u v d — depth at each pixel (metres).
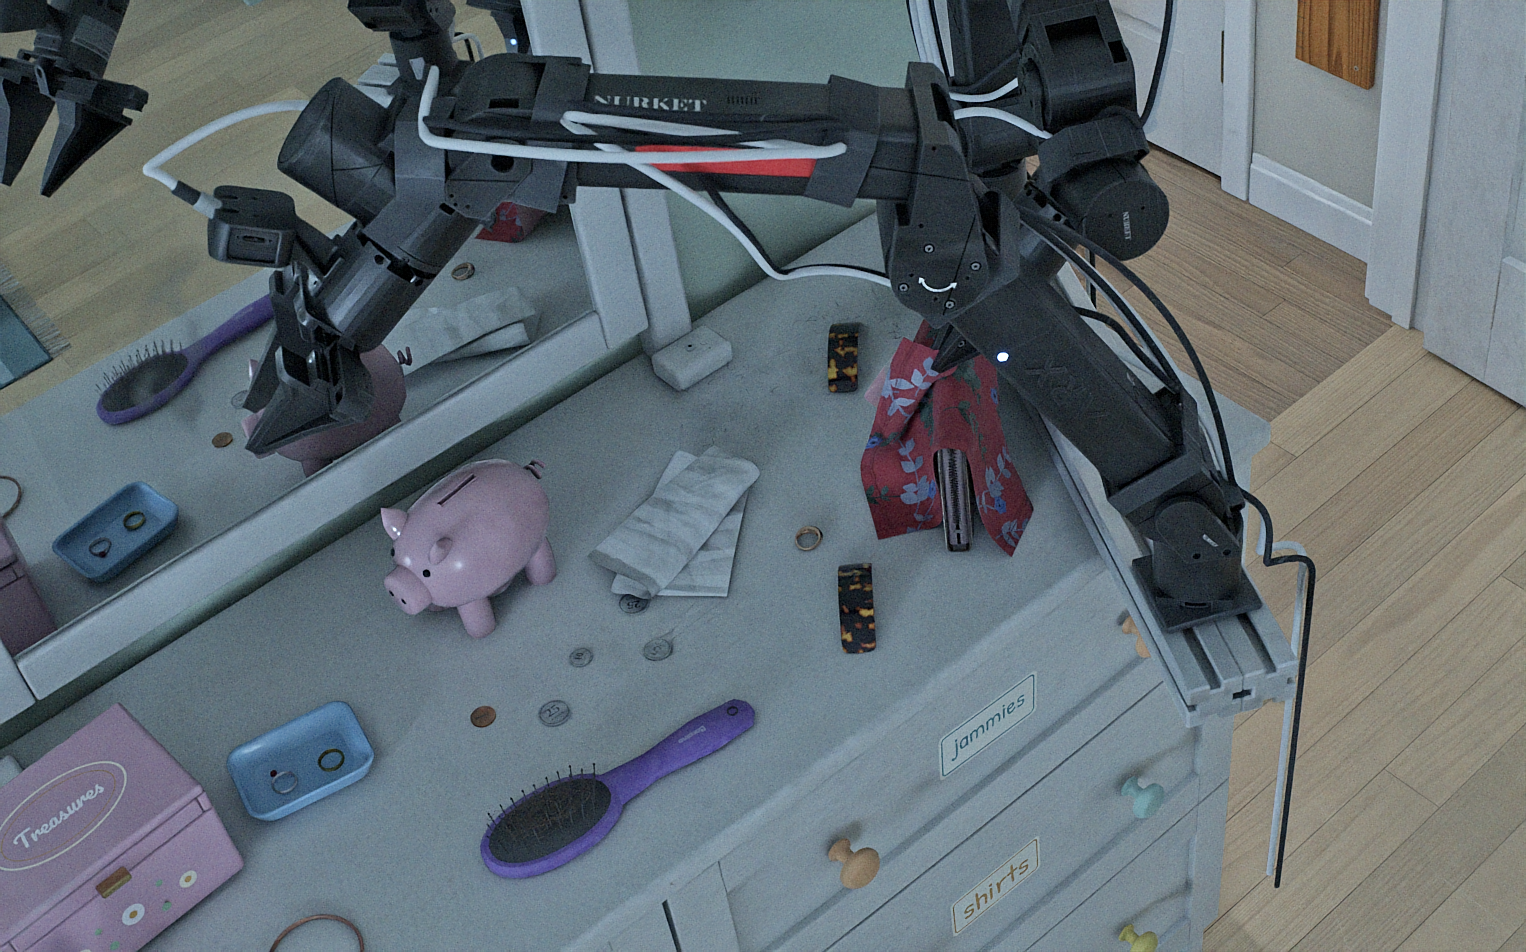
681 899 1.281
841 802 1.352
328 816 1.319
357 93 1.033
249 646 1.452
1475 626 2.310
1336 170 2.821
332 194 1.038
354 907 1.258
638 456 1.553
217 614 1.484
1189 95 3.001
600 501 1.520
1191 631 1.295
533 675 1.393
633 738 1.336
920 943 1.555
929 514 1.455
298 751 1.360
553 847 1.259
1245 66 2.841
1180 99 3.024
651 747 1.328
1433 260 2.574
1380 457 2.549
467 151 1.020
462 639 1.429
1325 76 2.737
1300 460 2.566
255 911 1.265
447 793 1.321
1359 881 2.068
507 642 1.420
